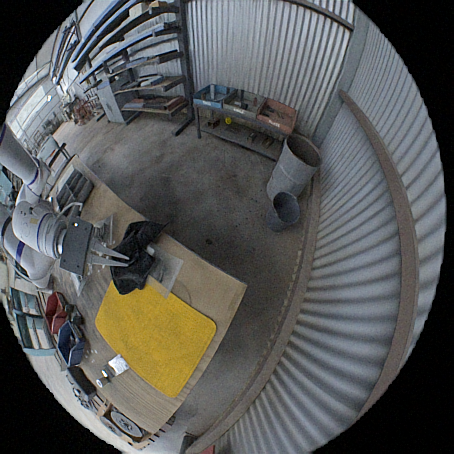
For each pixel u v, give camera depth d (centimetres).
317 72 79.0
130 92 192.9
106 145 200.1
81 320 25.0
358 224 49.9
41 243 11.8
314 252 89.8
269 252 121.2
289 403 25.1
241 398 47.2
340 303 41.6
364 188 48.4
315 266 83.0
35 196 28.3
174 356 25.5
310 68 80.6
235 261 118.5
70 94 286.6
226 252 121.9
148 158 173.2
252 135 154.6
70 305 24.5
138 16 41.7
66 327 18.9
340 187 78.7
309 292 73.4
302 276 82.3
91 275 33.0
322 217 96.4
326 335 38.5
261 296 105.3
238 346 87.5
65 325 18.7
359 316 26.6
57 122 424.9
